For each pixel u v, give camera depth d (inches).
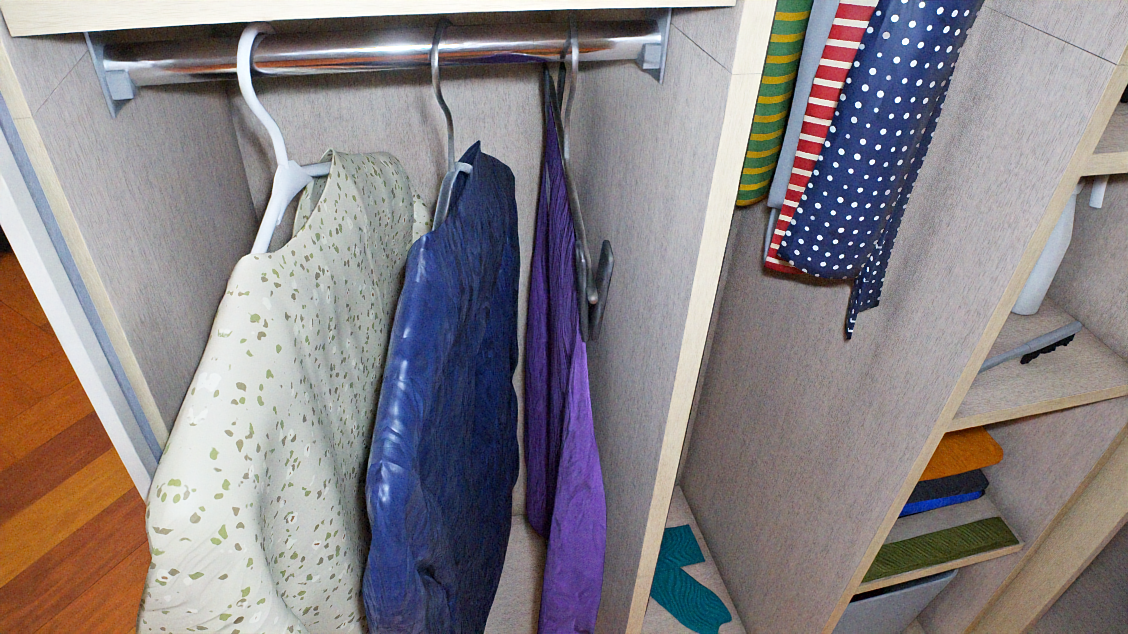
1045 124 19.87
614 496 29.23
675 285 19.86
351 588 22.20
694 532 50.50
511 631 44.20
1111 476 31.79
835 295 31.23
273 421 17.01
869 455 30.13
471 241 21.25
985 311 22.98
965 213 23.31
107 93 15.67
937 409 25.74
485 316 26.03
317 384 20.26
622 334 25.39
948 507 37.94
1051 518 34.55
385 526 16.18
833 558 33.81
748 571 43.45
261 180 31.18
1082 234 31.18
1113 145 20.34
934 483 35.43
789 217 25.54
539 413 32.55
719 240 17.91
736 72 15.13
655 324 21.87
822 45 23.34
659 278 21.04
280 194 18.31
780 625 40.02
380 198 24.59
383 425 16.45
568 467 19.11
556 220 21.43
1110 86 17.91
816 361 33.37
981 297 23.08
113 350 15.05
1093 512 32.91
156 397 16.90
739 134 16.12
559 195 21.24
